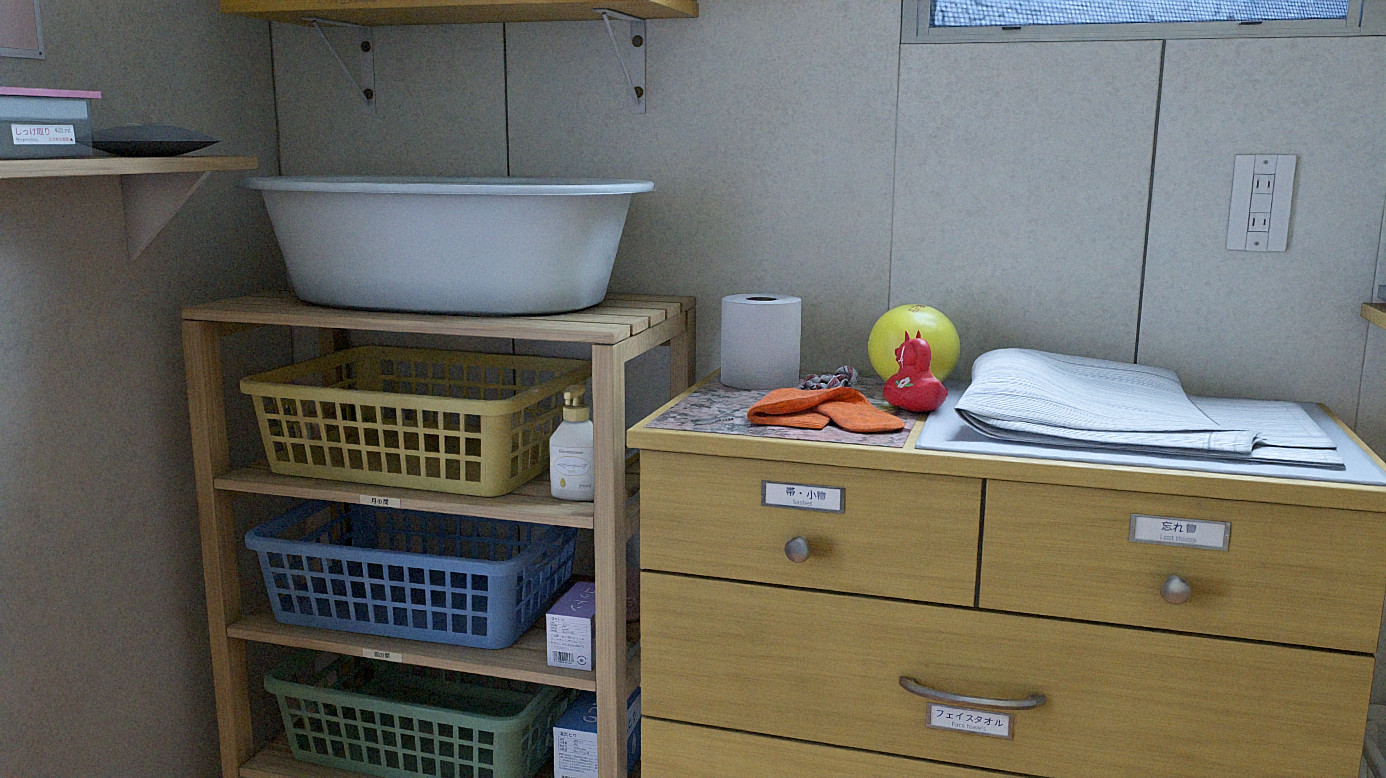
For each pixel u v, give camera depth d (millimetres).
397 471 1626
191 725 1757
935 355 1481
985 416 1286
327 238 1516
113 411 1565
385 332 1875
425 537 1880
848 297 1644
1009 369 1350
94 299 1520
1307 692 1181
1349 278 1455
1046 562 1232
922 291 1612
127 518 1603
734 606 1348
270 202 1563
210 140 1483
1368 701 1166
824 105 1599
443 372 1859
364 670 1912
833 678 1331
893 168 1589
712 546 1341
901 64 1558
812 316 1665
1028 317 1578
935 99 1555
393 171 1811
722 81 1633
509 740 1585
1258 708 1199
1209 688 1209
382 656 1581
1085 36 1488
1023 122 1529
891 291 1625
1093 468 1187
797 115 1612
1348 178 1432
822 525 1296
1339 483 1135
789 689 1350
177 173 1519
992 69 1526
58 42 1438
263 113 1819
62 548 1498
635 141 1688
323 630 1641
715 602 1354
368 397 1515
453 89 1753
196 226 1693
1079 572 1224
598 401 1406
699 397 1491
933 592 1275
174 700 1717
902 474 1257
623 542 1470
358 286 1525
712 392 1521
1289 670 1182
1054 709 1262
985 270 1582
